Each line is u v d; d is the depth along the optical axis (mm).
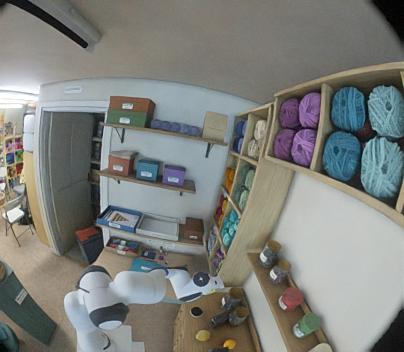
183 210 1366
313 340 182
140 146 1212
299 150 424
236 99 1130
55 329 553
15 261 938
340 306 196
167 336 1023
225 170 1243
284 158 532
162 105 1133
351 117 210
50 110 1106
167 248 1478
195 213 1377
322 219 453
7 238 1131
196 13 299
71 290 1158
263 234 788
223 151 1239
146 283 374
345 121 233
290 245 606
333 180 262
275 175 697
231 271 859
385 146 117
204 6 260
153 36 457
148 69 850
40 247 1477
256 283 768
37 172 1215
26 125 1136
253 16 254
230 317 633
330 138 287
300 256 514
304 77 472
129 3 242
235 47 458
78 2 165
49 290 967
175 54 614
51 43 340
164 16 324
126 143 1201
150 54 631
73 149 1735
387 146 110
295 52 341
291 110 472
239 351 428
